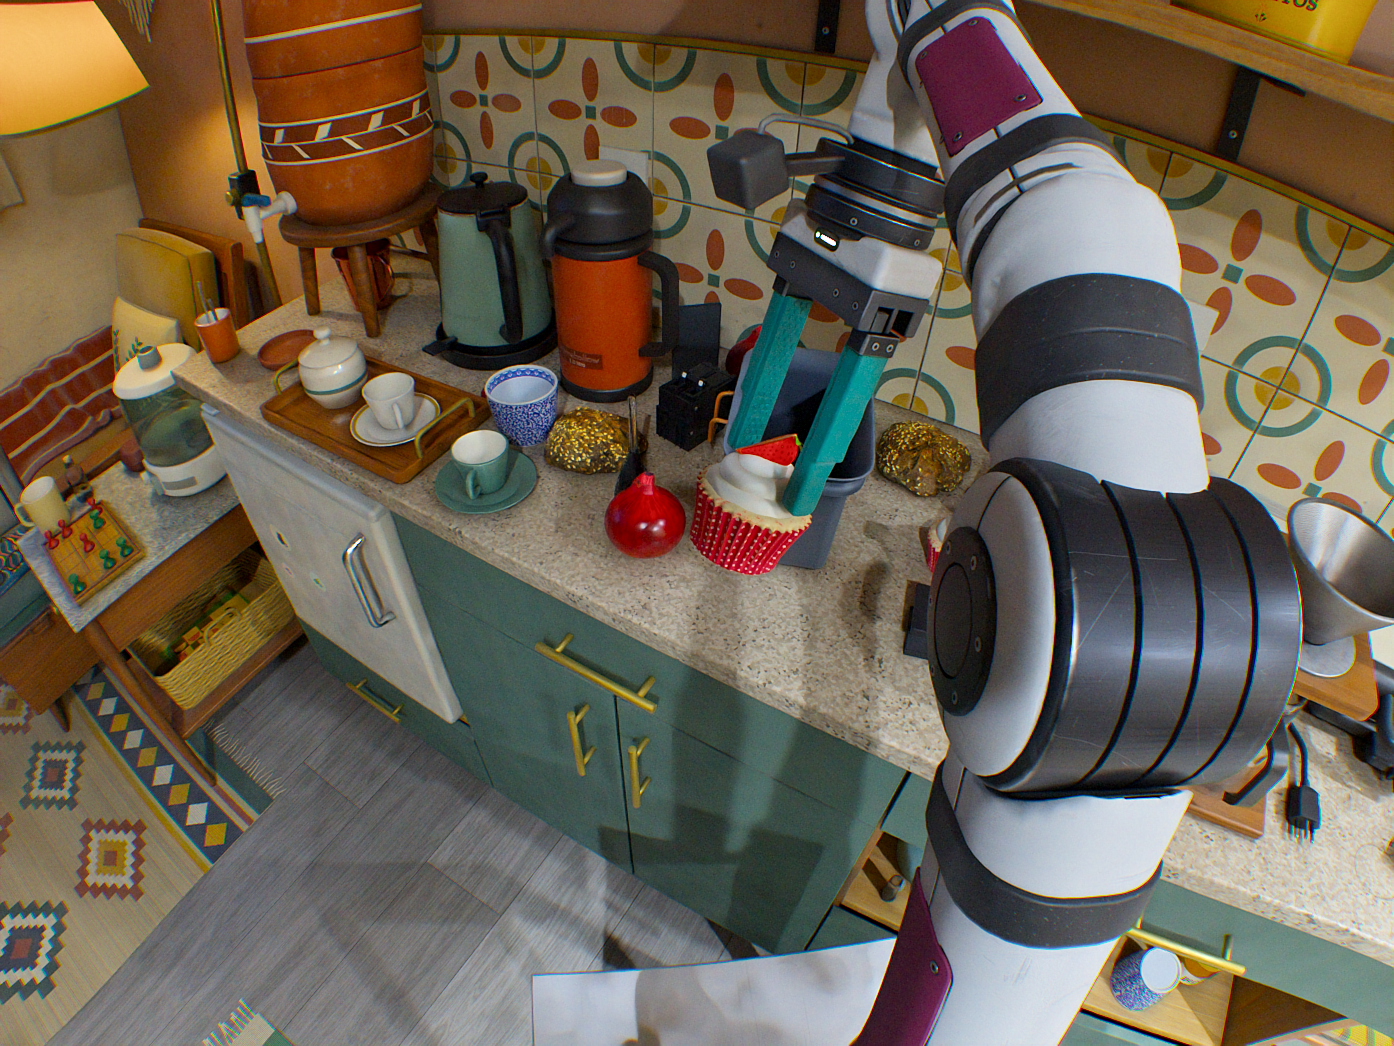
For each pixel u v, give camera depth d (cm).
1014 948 14.6
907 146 29.5
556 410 84.8
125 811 126.5
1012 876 14.2
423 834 134.0
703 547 41.3
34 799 122.9
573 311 83.7
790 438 39.4
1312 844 49.1
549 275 110.8
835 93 73.5
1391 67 43.9
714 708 71.9
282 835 129.9
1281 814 51.7
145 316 142.2
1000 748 13.1
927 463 80.7
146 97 141.8
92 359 164.3
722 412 86.8
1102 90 60.4
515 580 77.2
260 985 106.5
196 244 142.5
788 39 72.9
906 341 87.6
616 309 83.2
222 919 114.5
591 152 93.5
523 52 88.4
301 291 152.3
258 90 77.9
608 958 119.2
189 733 127.4
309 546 104.3
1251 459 72.3
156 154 153.9
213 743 142.7
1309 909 44.8
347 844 130.6
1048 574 12.2
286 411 87.8
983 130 19.3
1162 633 11.6
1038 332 14.9
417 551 86.2
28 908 105.3
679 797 90.0
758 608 68.2
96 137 151.2
